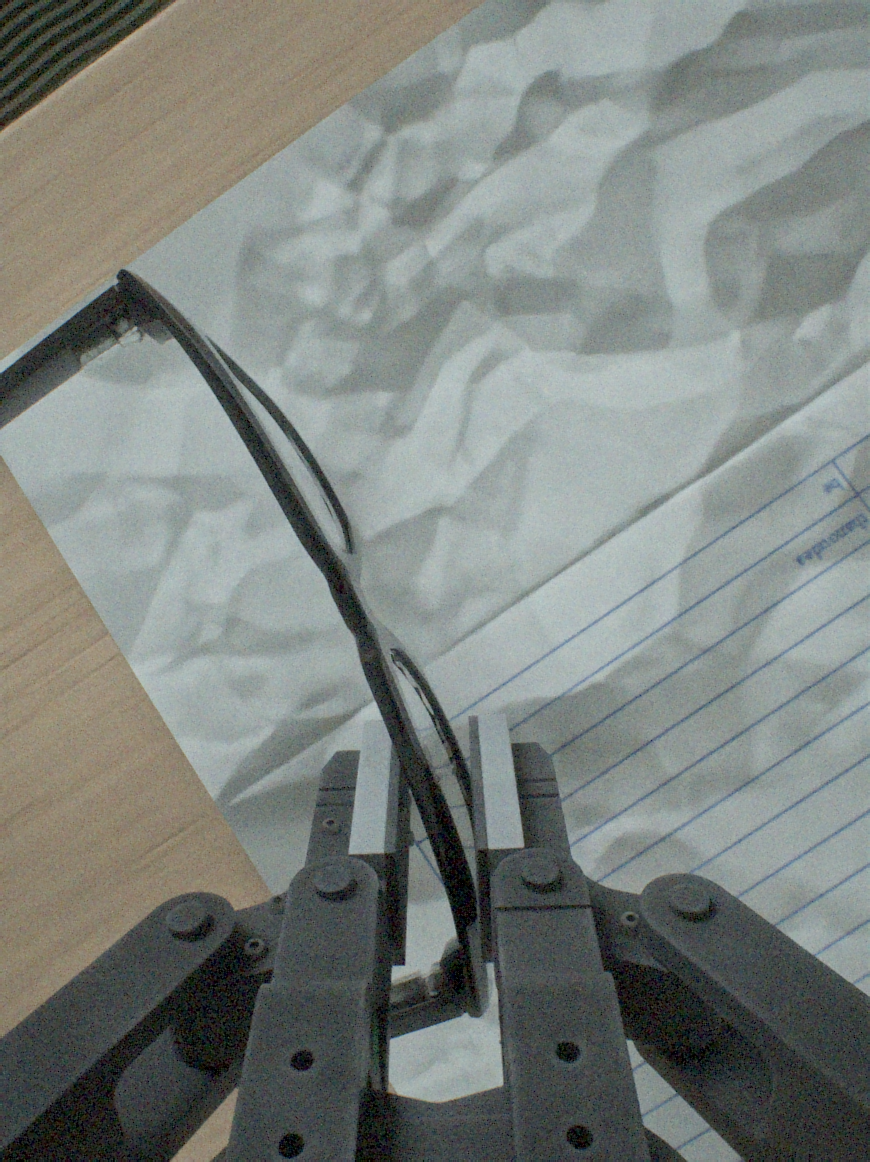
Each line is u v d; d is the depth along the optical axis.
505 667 0.193
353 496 0.200
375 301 0.202
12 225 0.215
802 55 0.193
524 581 0.194
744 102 0.194
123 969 0.110
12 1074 0.098
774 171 0.192
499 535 0.195
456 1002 0.144
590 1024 0.094
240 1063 0.121
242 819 0.199
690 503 0.190
